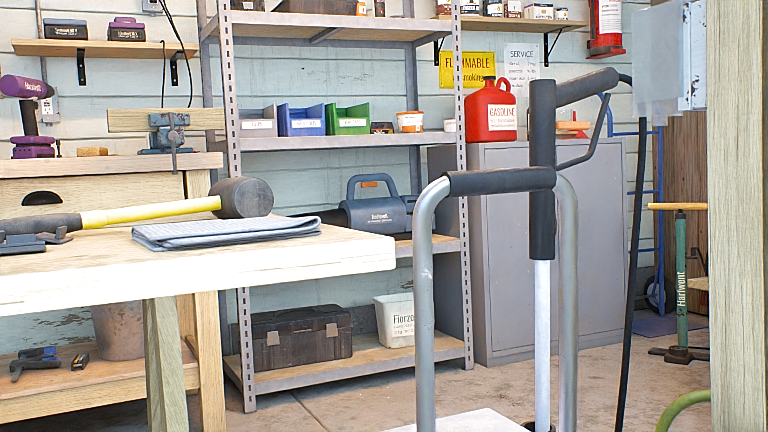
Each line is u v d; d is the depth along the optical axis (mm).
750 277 730
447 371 2764
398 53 3030
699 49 777
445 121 3016
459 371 2757
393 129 2771
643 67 3599
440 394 2501
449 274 3000
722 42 739
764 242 712
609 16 3284
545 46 3338
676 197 3526
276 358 2555
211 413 2197
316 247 602
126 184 2070
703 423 2143
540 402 1024
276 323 2548
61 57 2495
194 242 602
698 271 3439
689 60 790
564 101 1007
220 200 867
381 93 3007
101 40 2545
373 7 2739
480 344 2808
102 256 592
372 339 2924
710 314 779
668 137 3544
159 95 2637
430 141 2643
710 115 759
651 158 3653
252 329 2515
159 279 550
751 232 725
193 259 560
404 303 2754
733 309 752
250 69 2771
